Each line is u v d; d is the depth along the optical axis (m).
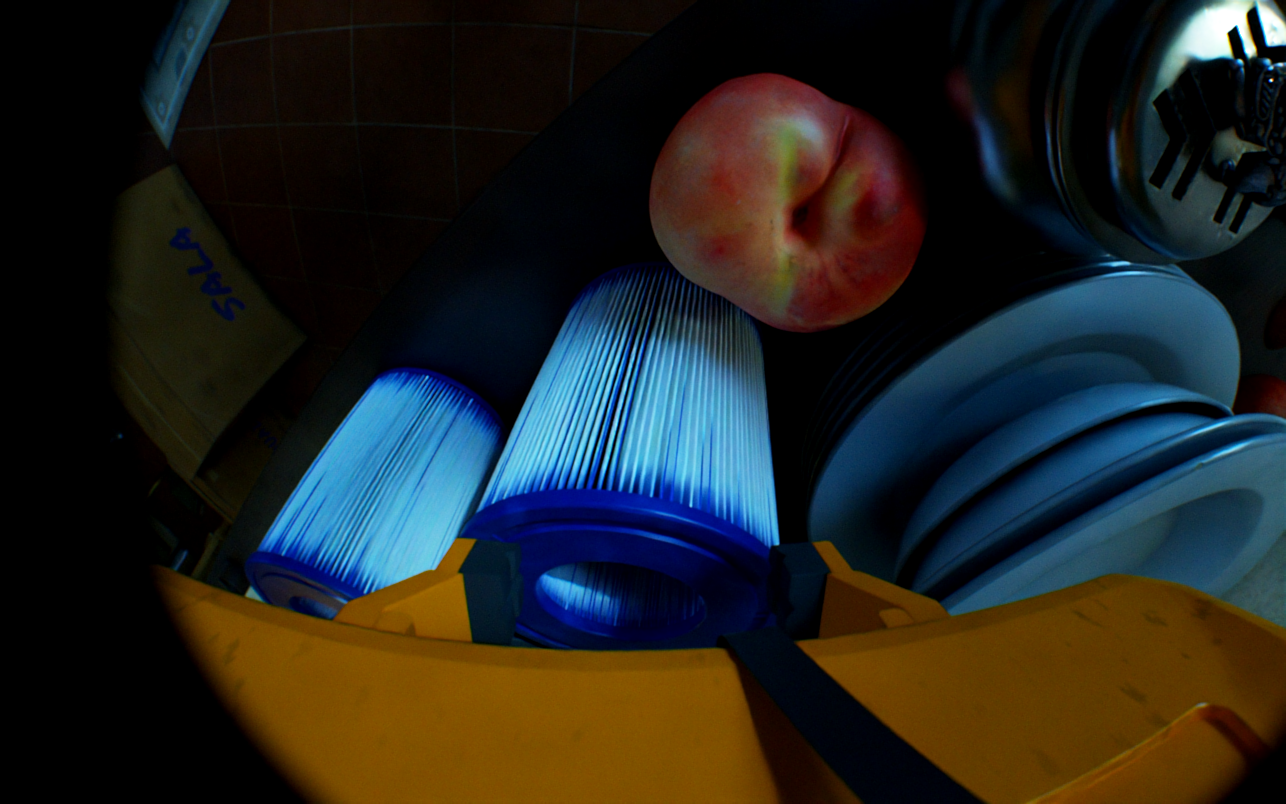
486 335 0.244
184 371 0.859
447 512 0.212
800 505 0.328
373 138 1.041
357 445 0.201
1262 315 0.274
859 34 0.183
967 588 0.142
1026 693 0.053
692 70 0.187
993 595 0.149
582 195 0.210
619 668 0.057
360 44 0.916
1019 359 0.207
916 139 0.206
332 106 0.980
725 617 0.146
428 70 0.979
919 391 0.205
